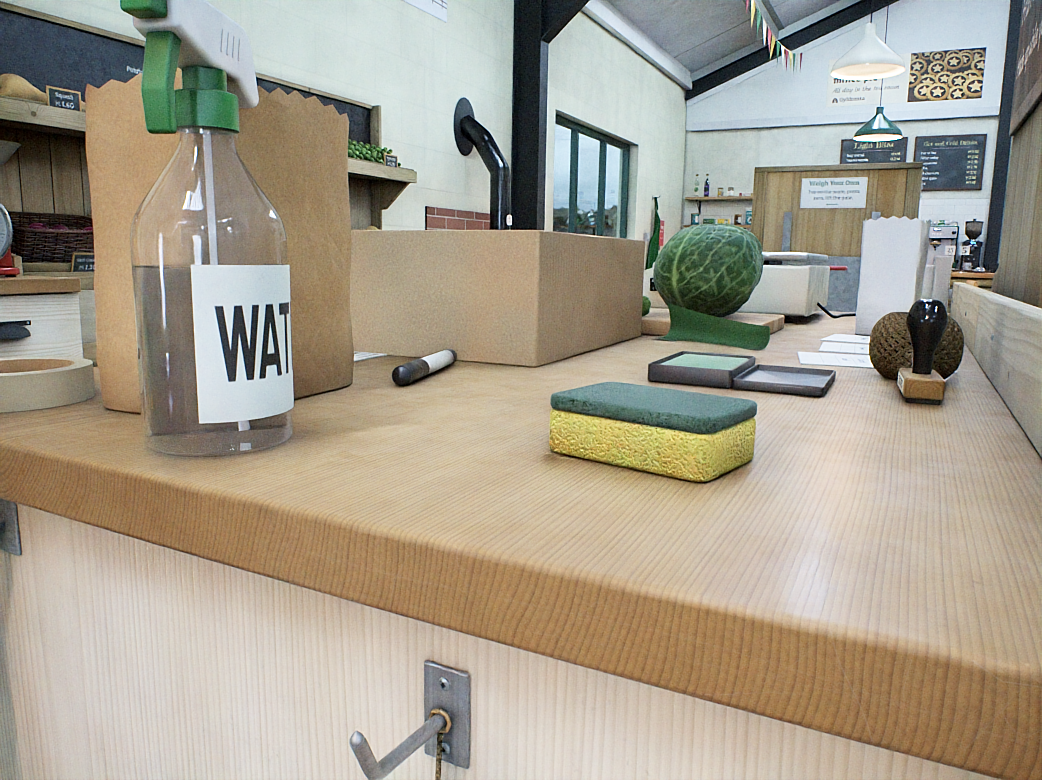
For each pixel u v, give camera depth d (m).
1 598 0.478
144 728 0.424
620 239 0.926
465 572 0.277
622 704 0.278
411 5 4.096
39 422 0.461
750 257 1.072
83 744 0.458
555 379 0.661
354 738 0.260
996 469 0.391
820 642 0.221
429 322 0.773
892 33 7.811
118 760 0.442
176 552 0.386
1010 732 0.200
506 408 0.530
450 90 4.510
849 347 0.940
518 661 0.296
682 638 0.241
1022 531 0.299
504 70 5.052
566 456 0.405
